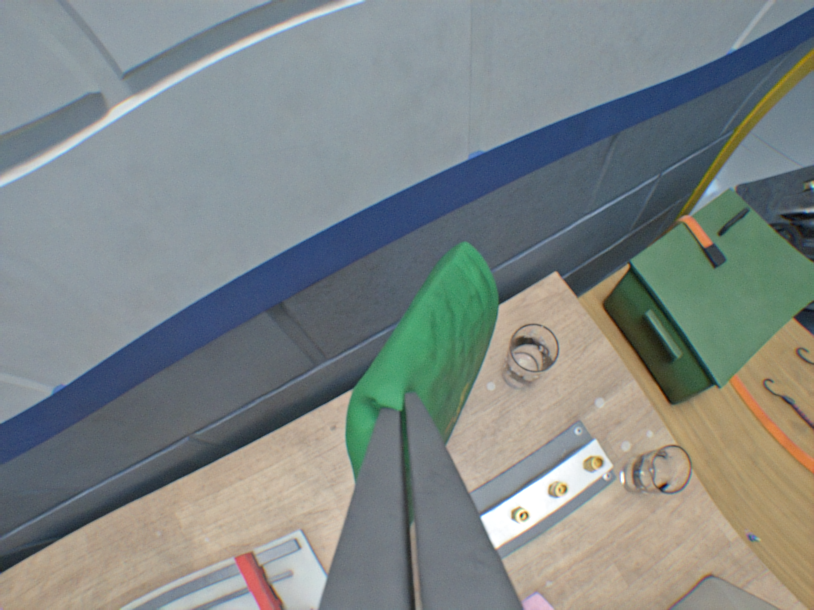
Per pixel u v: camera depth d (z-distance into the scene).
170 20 0.137
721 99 0.484
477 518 0.092
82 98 0.142
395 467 0.114
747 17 0.346
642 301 0.658
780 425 0.646
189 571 0.474
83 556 0.488
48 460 0.348
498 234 0.470
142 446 0.438
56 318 0.224
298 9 0.167
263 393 0.492
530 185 0.415
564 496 0.394
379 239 0.360
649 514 0.456
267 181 0.247
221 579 0.449
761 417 0.656
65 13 0.122
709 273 0.612
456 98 0.267
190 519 0.509
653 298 0.625
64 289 0.212
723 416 0.671
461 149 0.316
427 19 0.202
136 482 0.520
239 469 0.539
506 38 0.238
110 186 0.183
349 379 0.602
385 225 0.348
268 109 0.205
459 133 0.299
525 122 0.325
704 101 0.460
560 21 0.242
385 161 0.286
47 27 0.122
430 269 0.454
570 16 0.241
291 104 0.210
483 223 0.431
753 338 0.553
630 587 0.418
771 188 1.209
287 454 0.544
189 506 0.517
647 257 0.637
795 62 0.516
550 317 0.594
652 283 0.616
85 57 0.134
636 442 0.502
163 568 0.476
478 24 0.224
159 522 0.507
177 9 0.135
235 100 0.189
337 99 0.223
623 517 0.461
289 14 0.168
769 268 0.602
